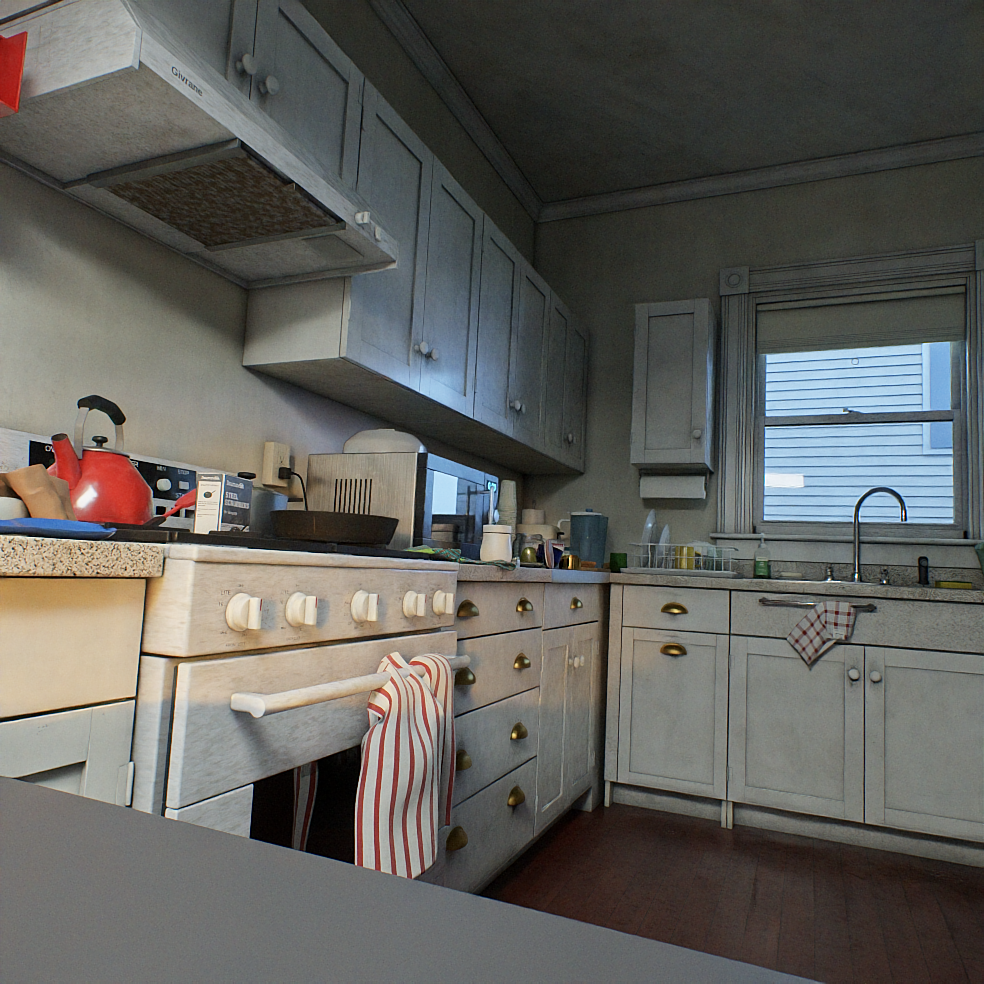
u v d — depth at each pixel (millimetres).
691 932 1905
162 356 1689
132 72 1103
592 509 3353
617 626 2945
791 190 3436
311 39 1666
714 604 2805
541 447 3099
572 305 3816
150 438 1660
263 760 1023
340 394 2201
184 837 269
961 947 1898
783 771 2656
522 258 2881
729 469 3398
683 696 2821
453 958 195
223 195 1441
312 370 1939
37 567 771
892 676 2551
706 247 3568
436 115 2907
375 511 1986
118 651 890
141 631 935
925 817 2462
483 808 1891
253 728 1004
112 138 1283
